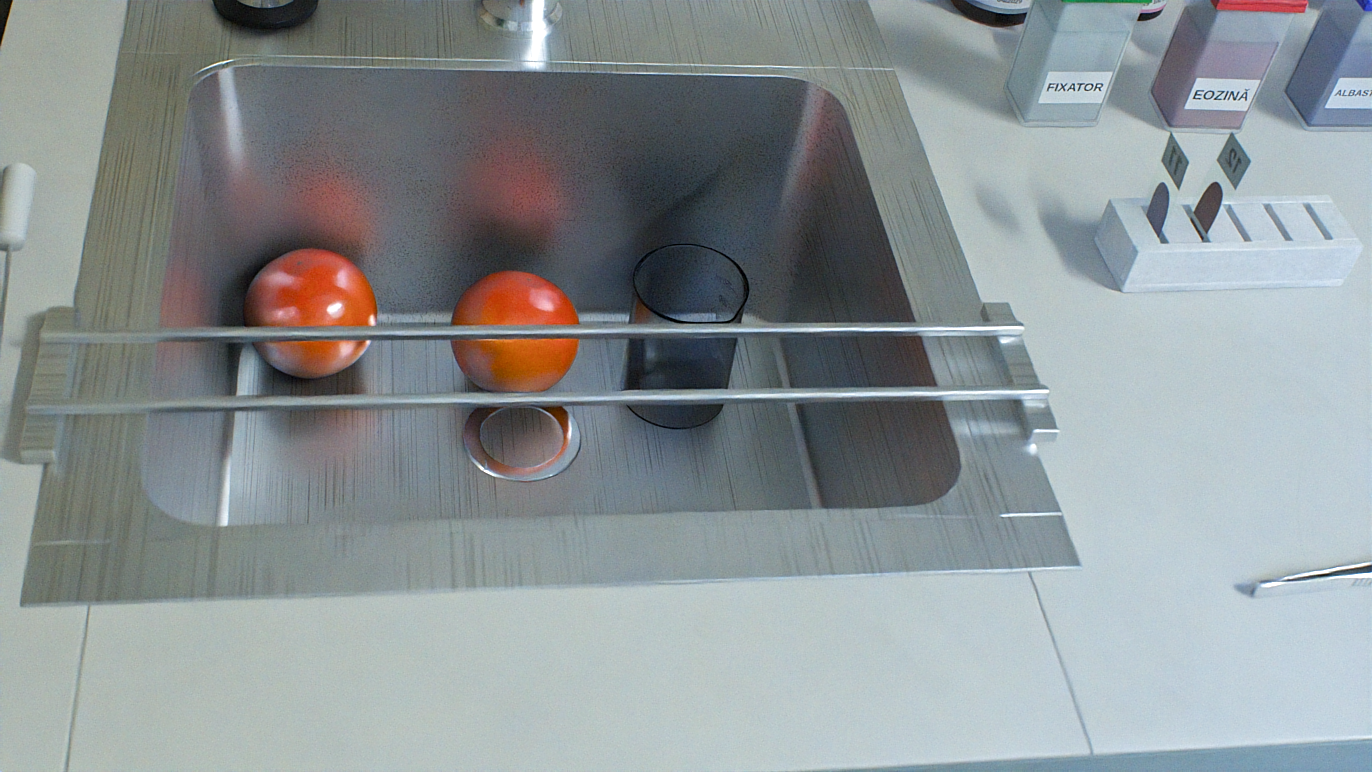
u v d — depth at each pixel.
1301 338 0.847
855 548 0.709
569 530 0.697
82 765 0.595
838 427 0.945
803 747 0.638
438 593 0.668
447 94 0.934
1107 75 0.930
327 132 0.941
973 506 0.735
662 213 1.017
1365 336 0.855
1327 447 0.792
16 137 0.837
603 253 1.033
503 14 0.943
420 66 0.919
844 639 0.676
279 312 0.944
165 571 0.657
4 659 0.622
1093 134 0.954
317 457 0.955
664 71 0.944
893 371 0.852
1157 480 0.763
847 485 0.927
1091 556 0.725
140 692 0.619
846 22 1.003
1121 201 0.862
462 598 0.668
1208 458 0.777
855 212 0.919
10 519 0.668
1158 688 0.678
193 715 0.615
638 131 0.970
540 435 0.988
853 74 0.964
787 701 0.652
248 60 0.904
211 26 0.921
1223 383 0.816
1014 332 0.804
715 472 0.984
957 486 0.743
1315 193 0.939
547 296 0.970
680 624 0.672
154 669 0.627
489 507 0.944
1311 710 0.680
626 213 1.013
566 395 0.733
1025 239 0.877
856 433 0.912
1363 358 0.842
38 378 0.711
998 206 0.895
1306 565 0.736
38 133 0.841
